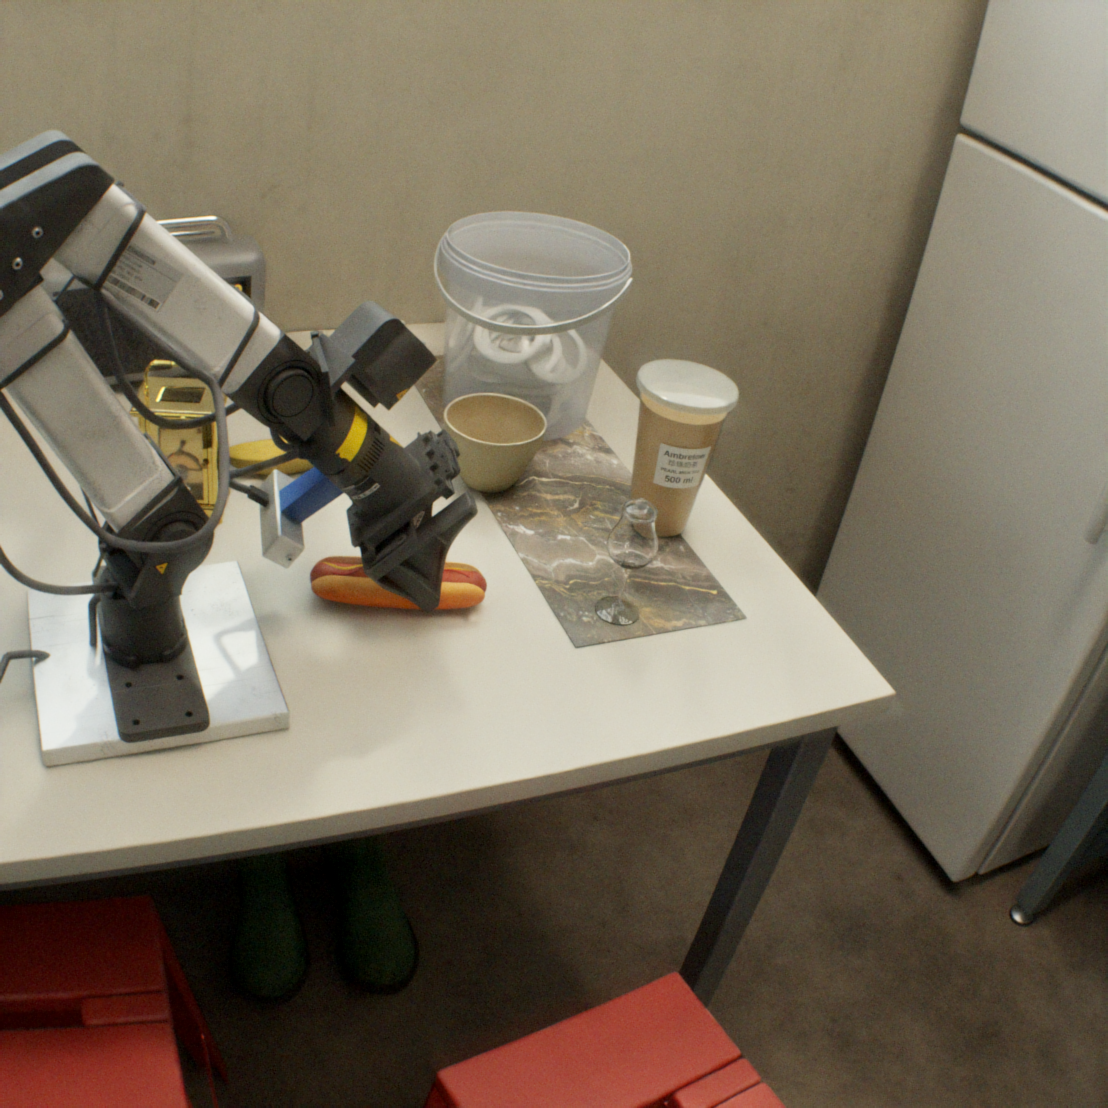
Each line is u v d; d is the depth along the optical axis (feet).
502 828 5.568
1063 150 4.208
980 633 5.136
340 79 3.833
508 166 4.333
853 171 4.997
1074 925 5.426
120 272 2.030
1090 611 4.460
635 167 4.558
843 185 5.025
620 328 5.032
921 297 5.230
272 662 2.815
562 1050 3.010
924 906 5.470
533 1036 3.038
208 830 2.333
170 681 2.565
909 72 4.764
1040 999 4.991
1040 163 4.353
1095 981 5.100
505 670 2.936
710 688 2.998
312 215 4.125
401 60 3.881
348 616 3.013
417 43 3.863
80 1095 2.561
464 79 4.028
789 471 6.025
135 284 2.070
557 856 5.469
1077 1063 4.651
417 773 2.589
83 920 3.057
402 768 2.594
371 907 4.768
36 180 1.770
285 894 4.683
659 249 4.857
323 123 3.914
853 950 5.187
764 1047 4.662
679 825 5.757
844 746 6.432
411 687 2.827
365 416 2.699
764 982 4.975
